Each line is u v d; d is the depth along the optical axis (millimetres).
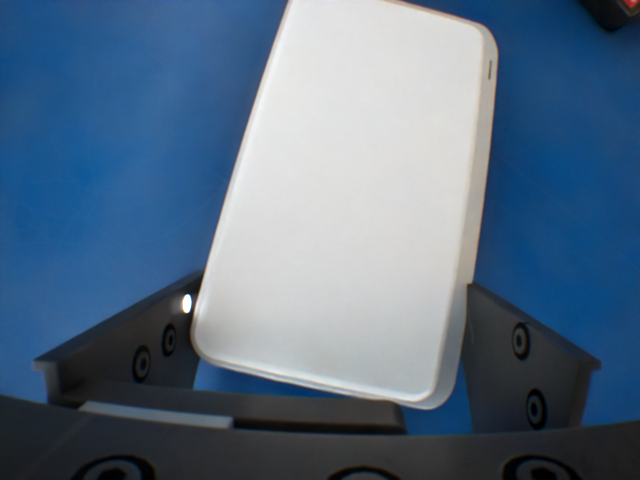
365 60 125
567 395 60
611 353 152
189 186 154
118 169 152
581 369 58
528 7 185
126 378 73
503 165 166
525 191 164
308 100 121
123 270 146
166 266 148
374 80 124
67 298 142
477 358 105
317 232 113
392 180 118
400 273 113
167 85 160
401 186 118
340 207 115
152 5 166
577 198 165
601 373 150
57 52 158
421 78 125
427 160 120
